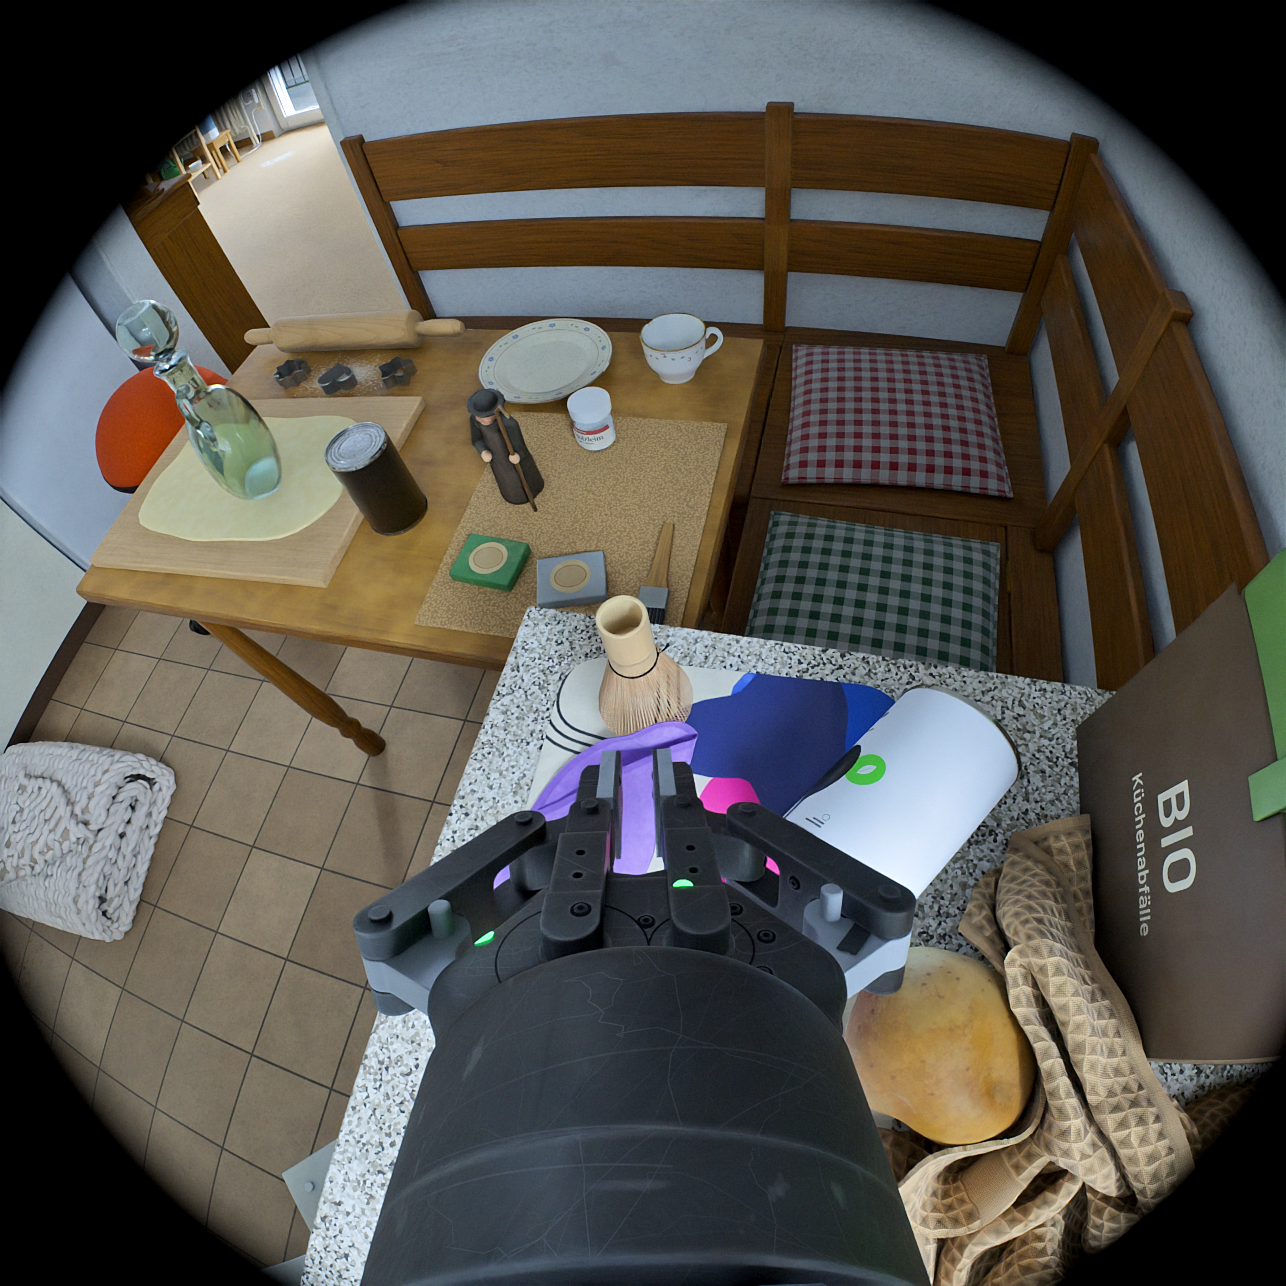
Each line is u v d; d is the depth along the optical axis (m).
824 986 0.117
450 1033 0.090
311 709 1.202
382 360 0.923
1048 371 1.101
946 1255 0.241
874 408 1.080
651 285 1.289
